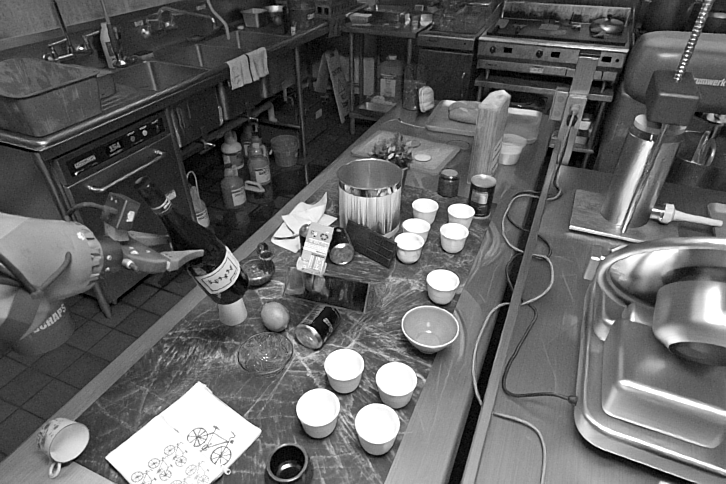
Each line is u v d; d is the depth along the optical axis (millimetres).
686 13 3072
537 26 3462
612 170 1833
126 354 1022
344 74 4616
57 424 815
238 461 826
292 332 1069
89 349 2216
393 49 4289
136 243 714
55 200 1971
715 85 1535
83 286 623
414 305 1138
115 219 661
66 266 575
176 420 881
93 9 2605
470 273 1237
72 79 2147
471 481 707
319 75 4299
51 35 2405
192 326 1085
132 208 667
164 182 2459
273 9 3828
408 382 920
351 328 1078
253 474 807
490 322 1095
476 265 1263
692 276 762
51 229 589
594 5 3517
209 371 982
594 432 805
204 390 929
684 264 739
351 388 917
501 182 1631
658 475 808
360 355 1014
